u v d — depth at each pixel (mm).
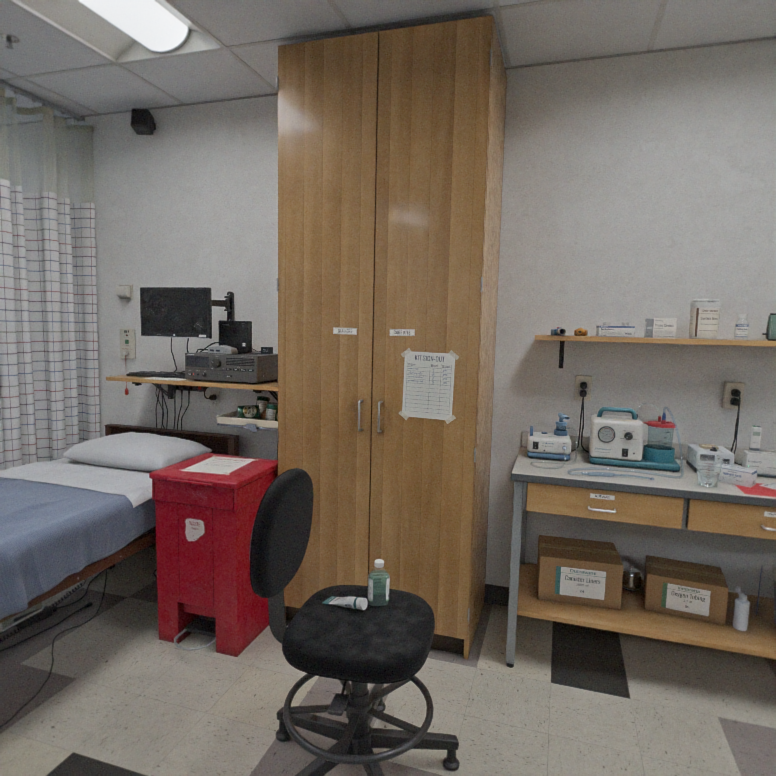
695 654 2506
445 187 2234
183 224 3271
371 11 2195
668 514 2111
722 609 2262
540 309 2717
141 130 3171
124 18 2307
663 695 2218
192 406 3378
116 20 2324
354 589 1924
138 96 3081
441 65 2192
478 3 2125
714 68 2403
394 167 2288
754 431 2296
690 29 2274
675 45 2404
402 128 2262
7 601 1880
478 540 2558
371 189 2326
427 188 2256
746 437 2505
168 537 2454
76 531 2141
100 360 3552
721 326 2492
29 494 2433
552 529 2804
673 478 2235
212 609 2470
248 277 3177
